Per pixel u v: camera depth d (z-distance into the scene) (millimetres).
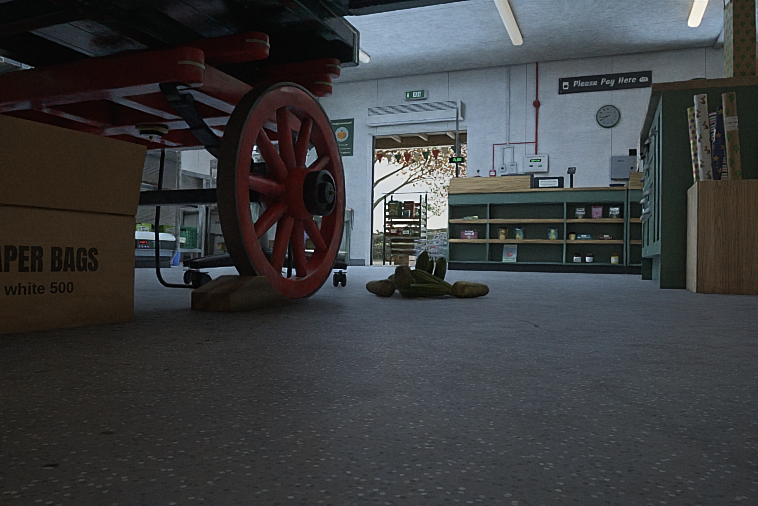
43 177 746
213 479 262
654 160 2889
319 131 1448
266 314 1039
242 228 1136
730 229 2081
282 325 874
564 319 1045
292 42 1601
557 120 8027
